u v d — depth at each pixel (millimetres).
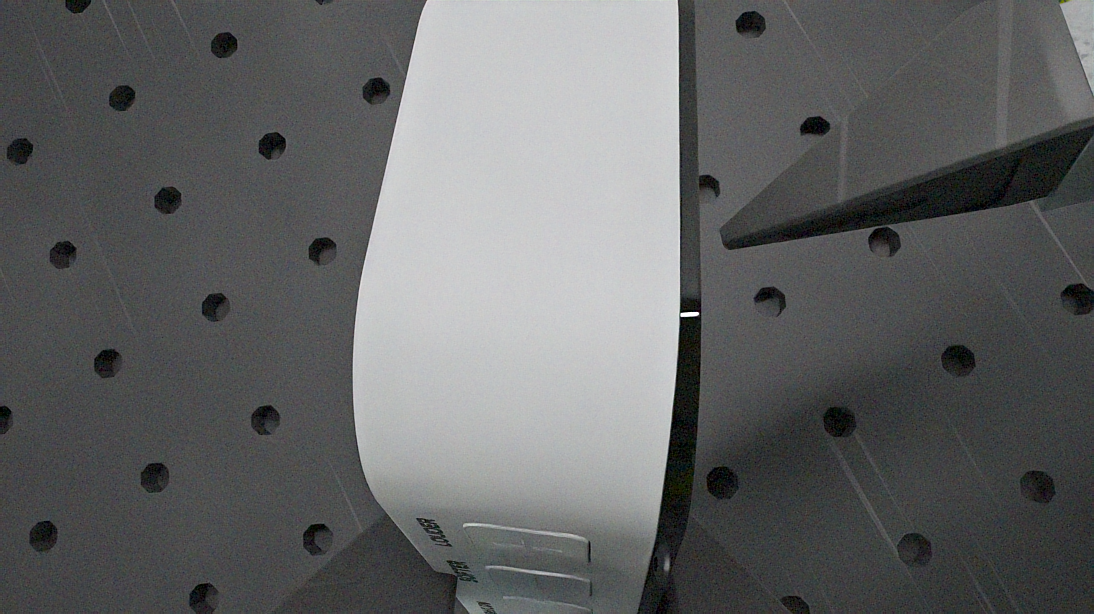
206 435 325
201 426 326
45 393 334
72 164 348
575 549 84
